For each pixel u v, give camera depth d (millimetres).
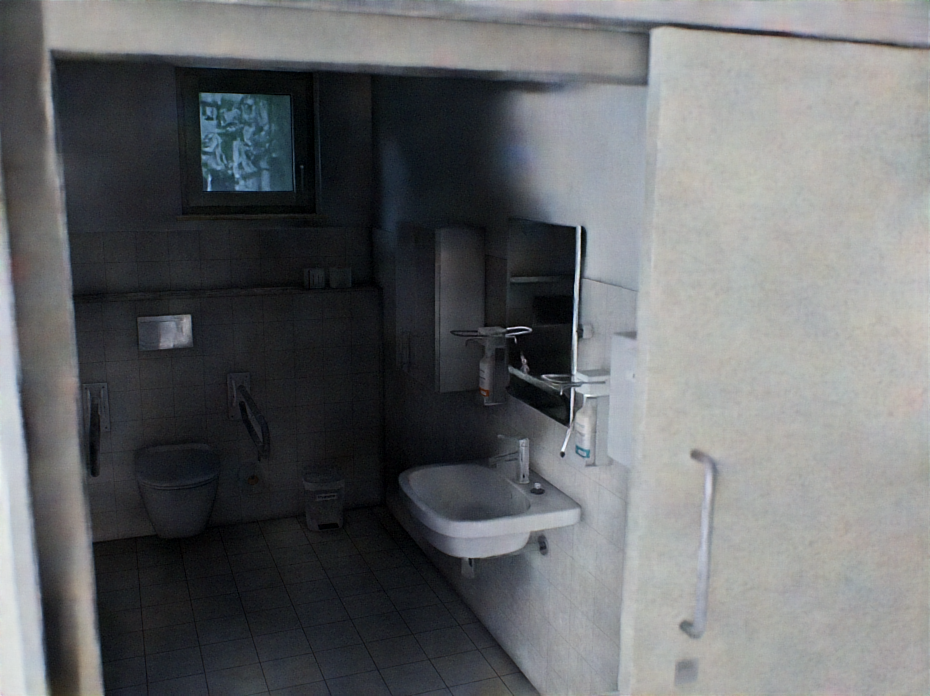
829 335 1747
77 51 1246
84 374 4226
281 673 3272
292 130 4686
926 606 2002
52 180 1241
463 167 3539
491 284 3332
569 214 2749
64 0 1206
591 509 2722
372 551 4319
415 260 3513
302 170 4670
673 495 1680
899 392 1846
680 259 1587
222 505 4590
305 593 3888
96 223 4313
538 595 3120
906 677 2023
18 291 1252
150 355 4320
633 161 2395
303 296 4541
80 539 1346
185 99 4446
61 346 1286
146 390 4344
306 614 3706
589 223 2637
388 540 4448
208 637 3516
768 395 1719
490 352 3236
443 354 3381
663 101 1515
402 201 4302
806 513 1813
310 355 4612
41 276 1259
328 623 3635
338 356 4668
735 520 1747
